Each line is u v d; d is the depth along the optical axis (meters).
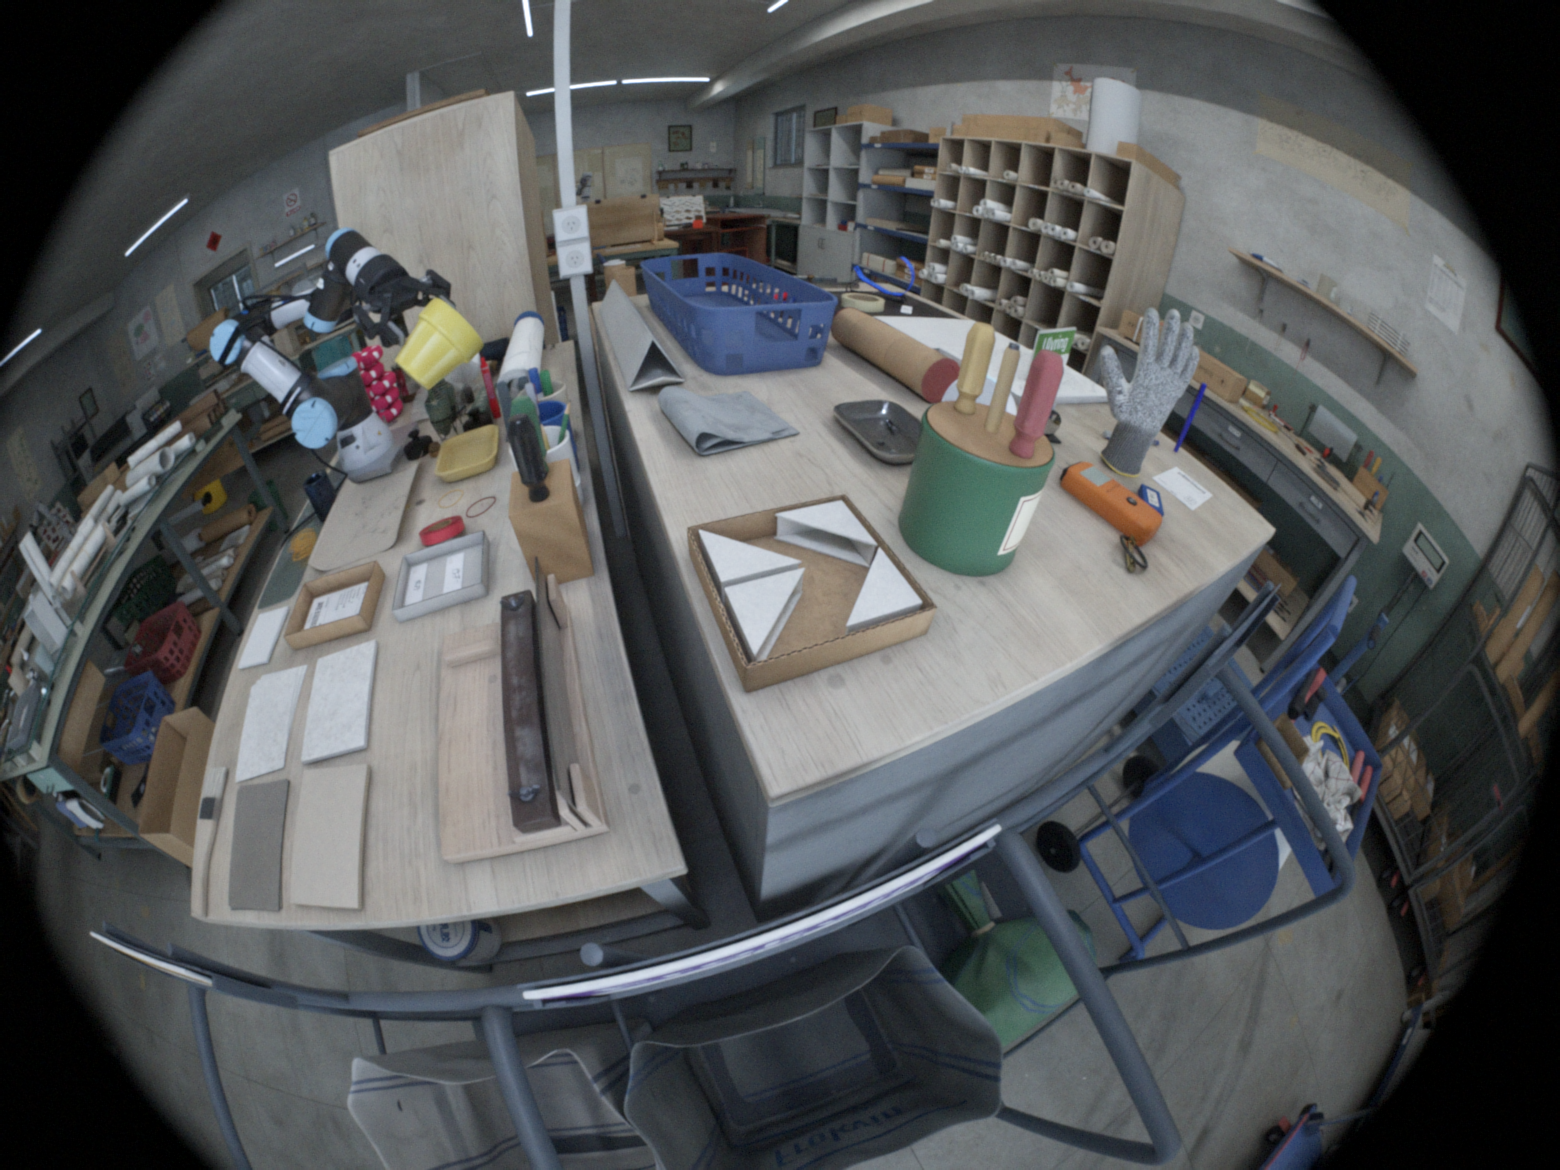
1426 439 0.566
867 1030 0.721
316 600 0.507
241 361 0.417
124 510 0.742
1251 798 0.526
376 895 0.281
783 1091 0.626
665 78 3.900
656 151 5.783
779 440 0.551
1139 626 0.369
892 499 0.476
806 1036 0.714
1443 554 0.546
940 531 0.386
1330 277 0.789
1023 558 0.421
